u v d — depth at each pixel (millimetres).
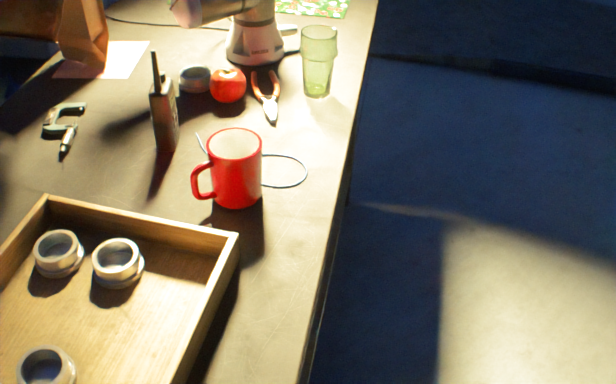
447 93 2697
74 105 1010
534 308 1702
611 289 1759
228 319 675
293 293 709
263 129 984
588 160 2315
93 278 710
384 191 2123
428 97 2660
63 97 1061
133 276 702
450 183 2169
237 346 646
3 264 682
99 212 748
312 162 915
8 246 688
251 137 818
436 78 2808
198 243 737
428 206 2064
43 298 680
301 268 741
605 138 2453
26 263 724
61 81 1109
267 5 1103
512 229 1978
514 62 2816
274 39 1168
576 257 1873
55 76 1124
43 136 959
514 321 1664
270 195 851
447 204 2075
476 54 2865
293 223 806
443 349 1588
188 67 1096
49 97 1061
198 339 623
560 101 2691
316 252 764
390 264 1842
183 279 715
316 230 796
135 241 763
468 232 1963
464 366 1543
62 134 964
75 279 707
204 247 739
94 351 625
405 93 2681
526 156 2321
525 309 1700
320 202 842
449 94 2690
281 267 742
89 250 747
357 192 2115
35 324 648
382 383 1502
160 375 606
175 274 721
